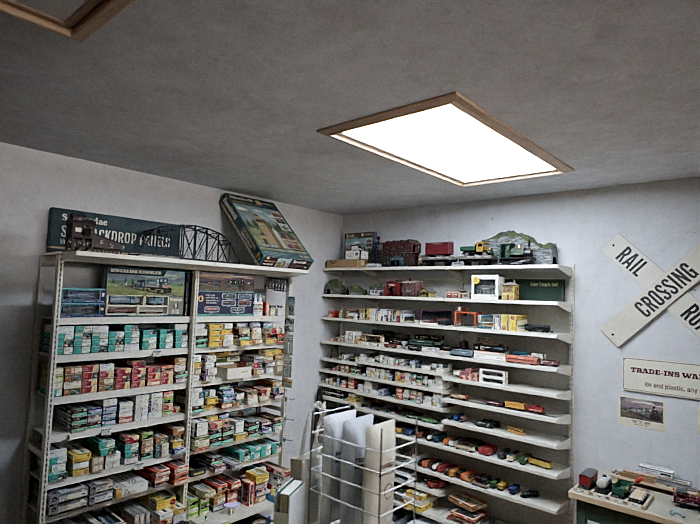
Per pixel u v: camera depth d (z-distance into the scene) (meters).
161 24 1.420
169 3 1.315
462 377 3.491
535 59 1.547
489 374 3.377
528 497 3.188
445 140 2.358
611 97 1.811
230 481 3.301
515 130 2.195
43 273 2.770
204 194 3.584
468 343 3.742
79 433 2.674
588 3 1.250
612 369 3.084
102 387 2.770
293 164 2.905
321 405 2.075
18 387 2.701
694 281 2.817
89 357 2.719
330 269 4.389
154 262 2.799
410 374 3.777
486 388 3.621
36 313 2.746
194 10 1.343
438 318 3.777
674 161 2.577
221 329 3.311
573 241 3.294
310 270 4.367
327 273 4.528
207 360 3.227
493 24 1.360
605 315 3.132
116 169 3.116
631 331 3.008
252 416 3.710
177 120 2.221
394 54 1.547
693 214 2.864
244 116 2.140
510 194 3.510
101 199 3.044
